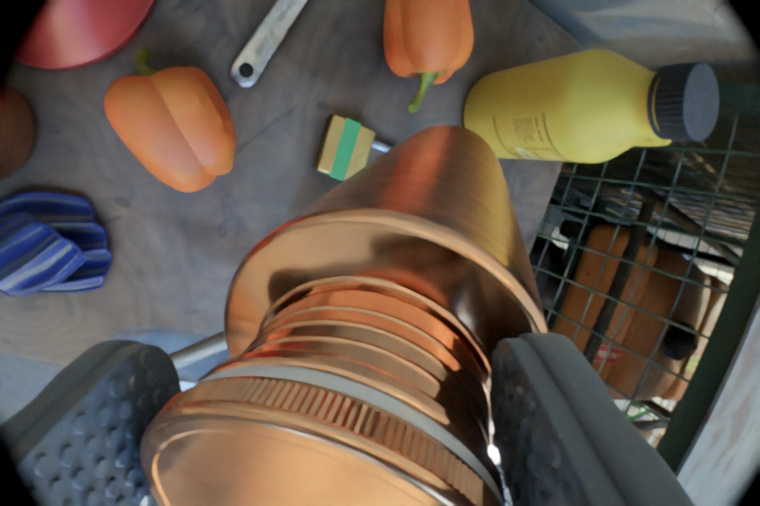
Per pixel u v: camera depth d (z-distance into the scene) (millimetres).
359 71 325
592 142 259
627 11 360
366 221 68
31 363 915
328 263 72
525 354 54
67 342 288
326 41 308
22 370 907
